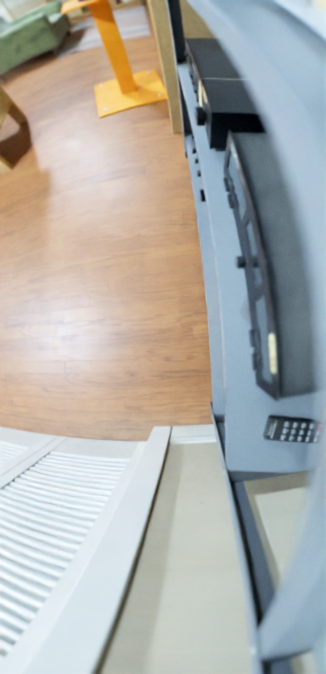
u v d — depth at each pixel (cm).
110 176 104.9
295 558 8.0
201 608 17.6
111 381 100.7
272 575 21.2
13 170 115.5
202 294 96.7
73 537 38.7
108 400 100.6
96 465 75.4
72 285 104.9
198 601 19.1
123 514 41.1
